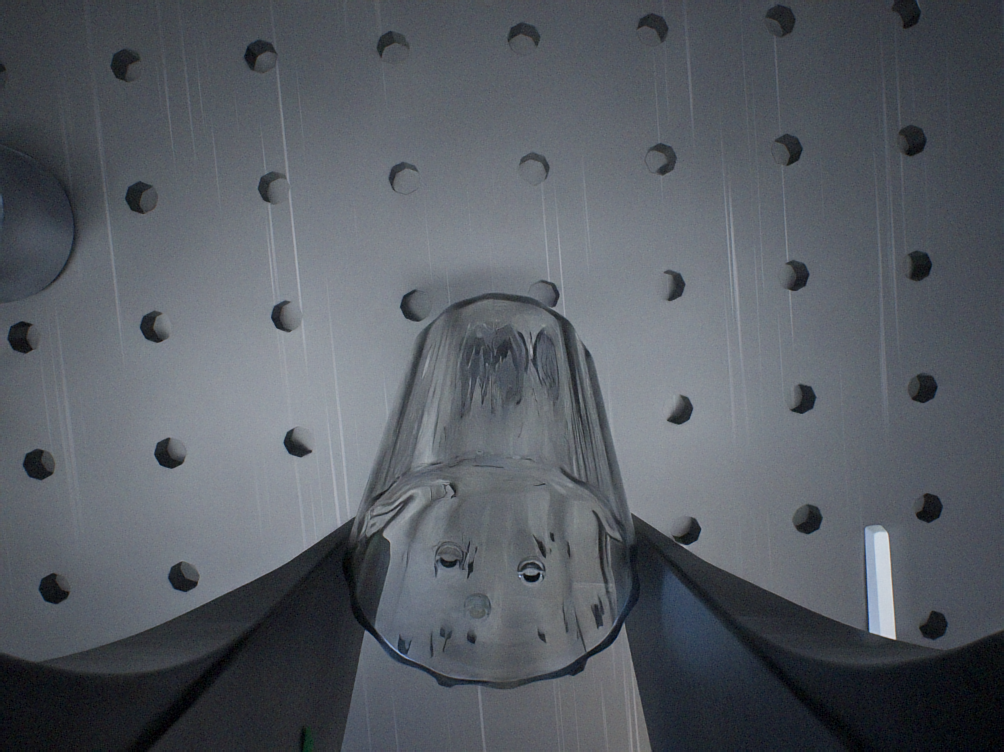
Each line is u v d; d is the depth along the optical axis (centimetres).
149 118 27.7
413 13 27.8
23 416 28.1
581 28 28.1
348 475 28.8
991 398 29.6
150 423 28.3
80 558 28.6
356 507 28.9
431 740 29.6
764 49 28.4
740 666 7.9
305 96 27.8
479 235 28.4
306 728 10.0
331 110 27.9
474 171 28.3
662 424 29.2
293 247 28.2
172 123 27.7
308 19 27.7
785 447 29.4
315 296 28.3
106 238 27.9
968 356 29.5
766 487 29.5
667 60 28.3
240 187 27.9
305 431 29.8
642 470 29.2
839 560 29.8
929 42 28.7
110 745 5.3
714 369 29.1
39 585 28.6
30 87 27.4
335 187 28.1
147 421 28.3
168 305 28.1
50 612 28.6
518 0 27.9
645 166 28.5
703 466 29.3
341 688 12.0
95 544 28.5
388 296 28.4
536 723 29.7
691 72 28.4
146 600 28.8
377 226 28.2
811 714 6.2
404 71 27.9
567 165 28.4
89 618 28.7
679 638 10.1
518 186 28.4
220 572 28.8
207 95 27.7
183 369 28.3
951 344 29.4
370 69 27.9
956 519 29.9
